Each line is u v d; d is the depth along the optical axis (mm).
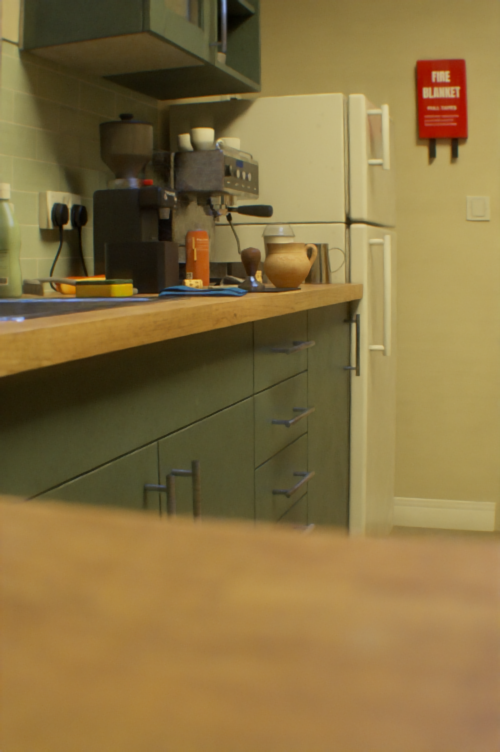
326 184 2422
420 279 3094
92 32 1755
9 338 805
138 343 1073
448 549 181
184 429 1326
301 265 1955
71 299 1515
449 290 3065
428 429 3152
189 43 1912
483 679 121
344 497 2454
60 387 974
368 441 2514
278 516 1825
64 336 903
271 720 112
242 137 2482
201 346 1382
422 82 2956
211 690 121
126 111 2344
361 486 2499
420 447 3169
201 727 110
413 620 145
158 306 1236
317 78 3117
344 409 2410
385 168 2396
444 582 162
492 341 3037
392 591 159
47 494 951
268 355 1722
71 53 1882
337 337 2299
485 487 3108
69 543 189
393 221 2846
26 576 167
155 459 1227
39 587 161
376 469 2661
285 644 137
